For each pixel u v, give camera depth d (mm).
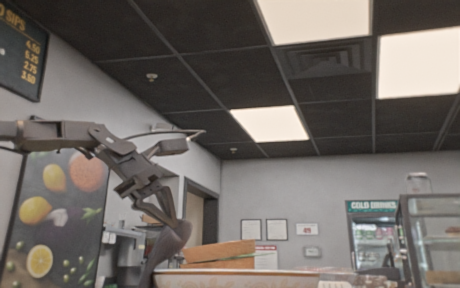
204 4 2838
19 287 2696
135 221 4785
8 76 2740
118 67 3703
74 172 3242
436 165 5998
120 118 3975
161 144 805
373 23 3040
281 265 5986
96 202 3470
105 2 2840
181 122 5023
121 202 4546
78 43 3338
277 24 3030
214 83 3985
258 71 3743
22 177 2765
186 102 4433
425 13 2943
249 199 6380
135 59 3557
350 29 3092
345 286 1405
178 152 829
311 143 5779
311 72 3730
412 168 6048
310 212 6134
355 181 6147
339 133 5358
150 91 4177
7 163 2699
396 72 3732
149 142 4471
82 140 759
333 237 5963
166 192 771
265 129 5202
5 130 712
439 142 5674
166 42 3292
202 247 729
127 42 3307
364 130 5239
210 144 5868
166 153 819
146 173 721
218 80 3922
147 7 2880
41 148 772
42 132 744
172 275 704
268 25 3042
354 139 5588
